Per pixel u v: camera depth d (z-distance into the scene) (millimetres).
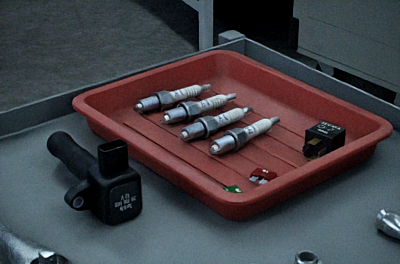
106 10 3548
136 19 3453
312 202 679
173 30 3345
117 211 641
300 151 744
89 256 614
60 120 804
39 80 2923
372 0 2489
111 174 635
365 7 2518
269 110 817
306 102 800
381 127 729
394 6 2434
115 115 805
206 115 807
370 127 746
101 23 3412
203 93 850
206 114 809
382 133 720
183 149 749
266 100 837
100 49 3170
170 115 777
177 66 844
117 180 631
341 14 2600
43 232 640
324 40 2694
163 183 703
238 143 736
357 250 621
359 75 2627
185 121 792
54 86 2880
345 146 699
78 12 3526
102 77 2946
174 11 3539
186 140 755
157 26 3384
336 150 693
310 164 673
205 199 665
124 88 808
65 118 807
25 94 2823
